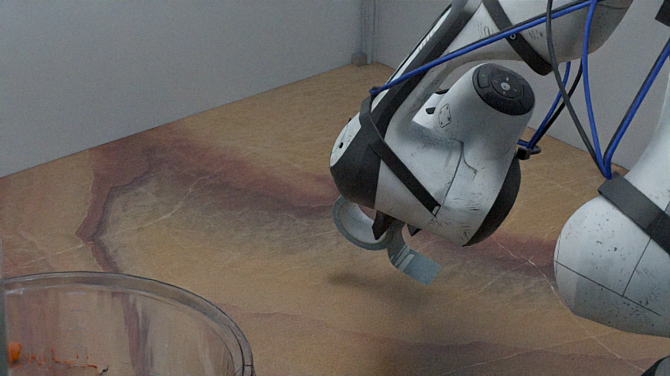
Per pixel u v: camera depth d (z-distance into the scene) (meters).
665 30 2.137
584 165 2.268
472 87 1.602
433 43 1.525
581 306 1.291
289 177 2.212
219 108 2.414
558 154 2.298
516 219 2.117
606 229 1.273
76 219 2.089
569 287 1.288
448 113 1.638
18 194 2.149
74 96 2.229
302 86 2.496
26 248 2.018
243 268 1.985
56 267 1.977
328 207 2.135
